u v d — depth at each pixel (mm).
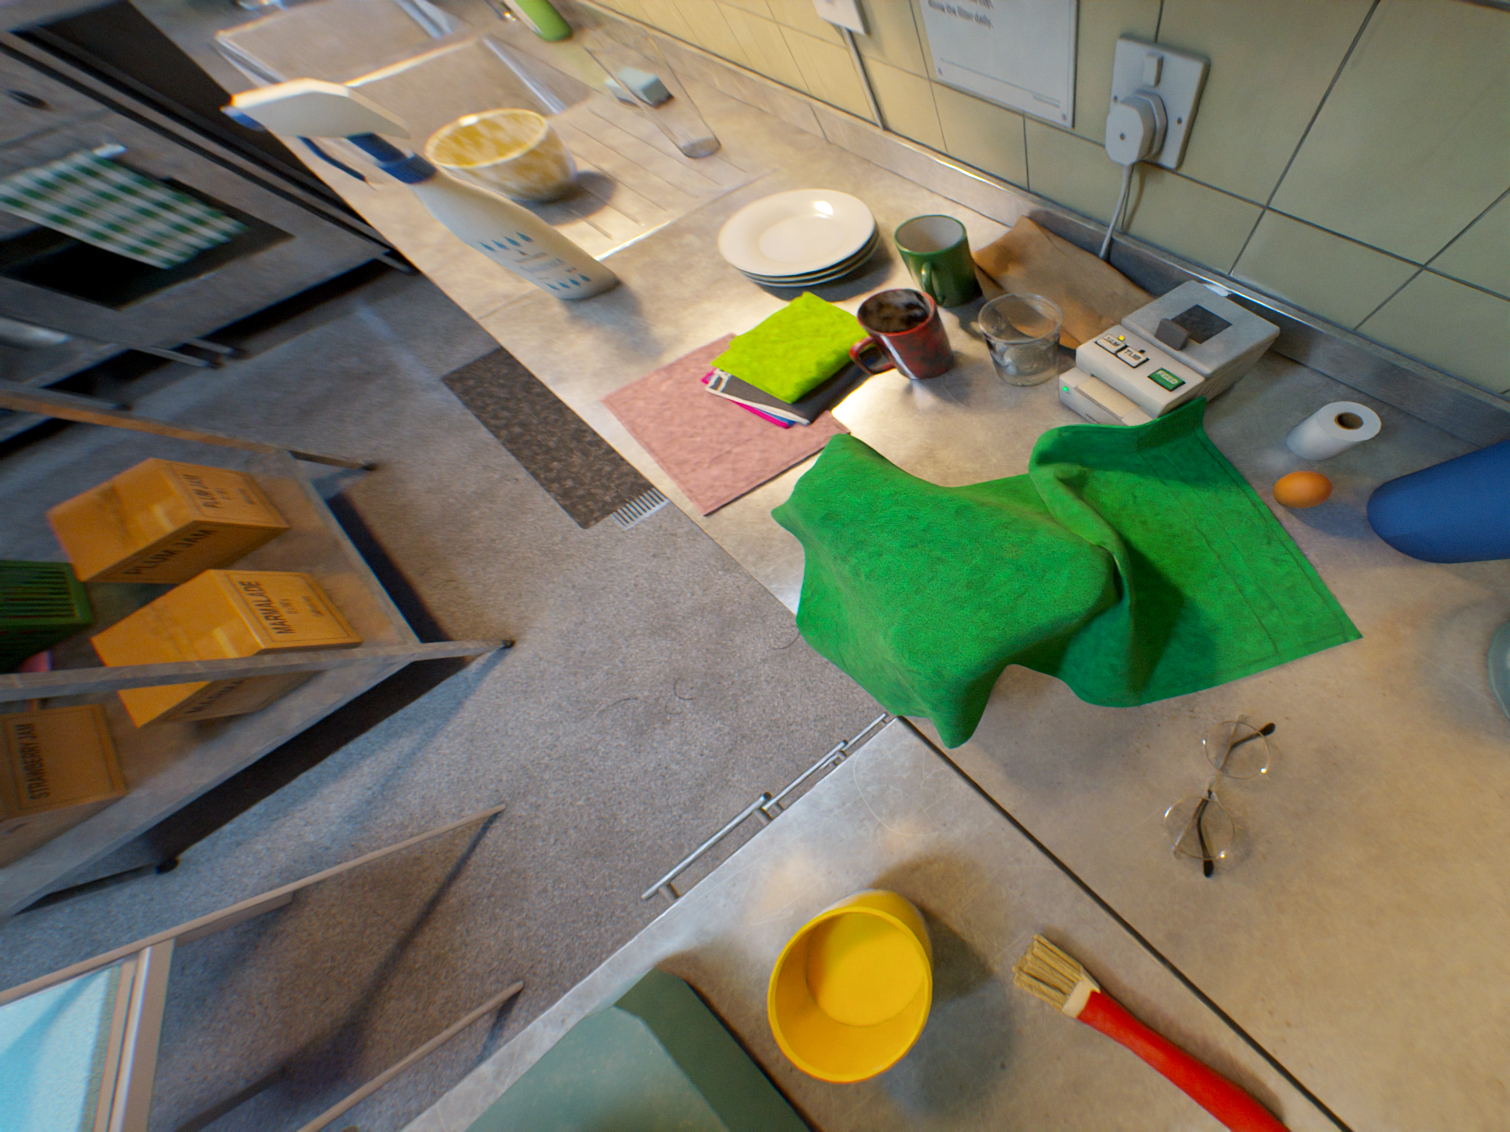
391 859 1106
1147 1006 301
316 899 1081
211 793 1187
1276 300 465
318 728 1237
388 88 895
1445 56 256
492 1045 961
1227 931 314
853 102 609
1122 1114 282
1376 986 299
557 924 1037
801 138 716
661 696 1221
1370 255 370
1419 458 445
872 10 466
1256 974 304
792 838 349
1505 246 311
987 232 607
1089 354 401
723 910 334
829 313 528
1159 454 458
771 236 591
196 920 755
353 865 908
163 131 1384
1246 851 331
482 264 637
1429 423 460
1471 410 416
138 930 1076
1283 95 316
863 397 511
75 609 1159
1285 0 276
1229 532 422
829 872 339
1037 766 359
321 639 1051
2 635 1075
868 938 300
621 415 514
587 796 1136
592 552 1400
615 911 1041
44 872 947
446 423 1632
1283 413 473
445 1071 949
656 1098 268
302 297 1947
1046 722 371
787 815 355
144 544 1083
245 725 1044
